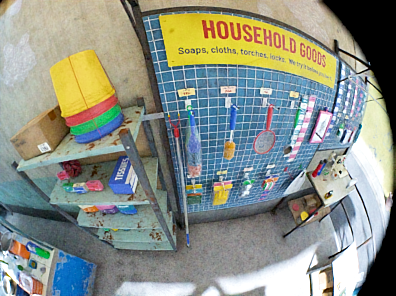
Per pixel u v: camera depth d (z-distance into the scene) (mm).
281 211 1530
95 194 772
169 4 322
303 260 934
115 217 1050
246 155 845
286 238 1251
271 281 960
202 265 1365
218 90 579
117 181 693
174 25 371
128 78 595
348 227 724
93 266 1435
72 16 309
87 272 1289
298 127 633
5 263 723
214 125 718
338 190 644
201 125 717
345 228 765
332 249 743
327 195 658
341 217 934
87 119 441
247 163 900
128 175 708
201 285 1196
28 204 1790
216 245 1498
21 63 411
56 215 1911
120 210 1018
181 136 776
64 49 438
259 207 1483
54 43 397
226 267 1276
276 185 1090
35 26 270
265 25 282
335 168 787
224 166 934
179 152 791
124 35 436
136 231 1306
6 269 702
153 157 902
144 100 681
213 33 379
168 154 885
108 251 1662
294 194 1310
